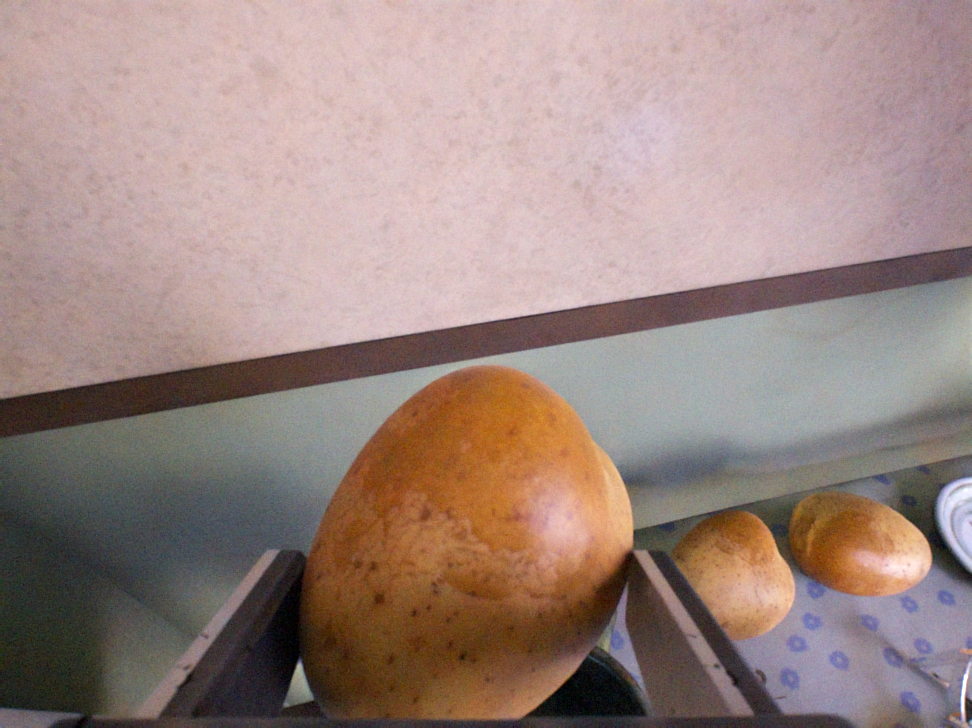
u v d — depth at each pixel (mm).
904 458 561
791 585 356
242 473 328
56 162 178
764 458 481
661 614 108
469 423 107
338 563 106
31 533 320
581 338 303
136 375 254
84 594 359
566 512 105
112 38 157
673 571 118
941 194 282
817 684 357
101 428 273
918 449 551
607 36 187
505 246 245
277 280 232
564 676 116
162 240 207
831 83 220
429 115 194
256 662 95
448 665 99
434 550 101
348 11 165
